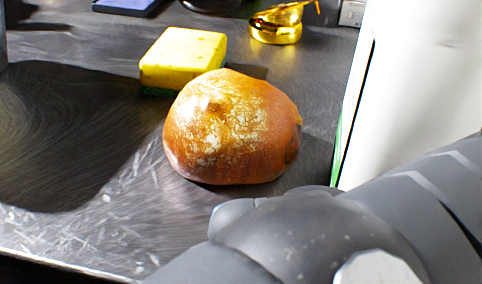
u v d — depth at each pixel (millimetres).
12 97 378
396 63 197
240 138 279
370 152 224
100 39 506
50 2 604
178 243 253
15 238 247
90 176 298
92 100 385
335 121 389
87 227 258
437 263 53
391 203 57
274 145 287
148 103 389
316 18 642
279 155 292
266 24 535
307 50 530
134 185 293
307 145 352
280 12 511
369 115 217
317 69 484
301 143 354
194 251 52
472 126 206
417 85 198
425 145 213
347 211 53
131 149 328
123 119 363
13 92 386
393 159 221
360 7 603
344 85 454
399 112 207
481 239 58
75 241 248
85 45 487
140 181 297
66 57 457
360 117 223
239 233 54
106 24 549
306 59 506
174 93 396
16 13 556
